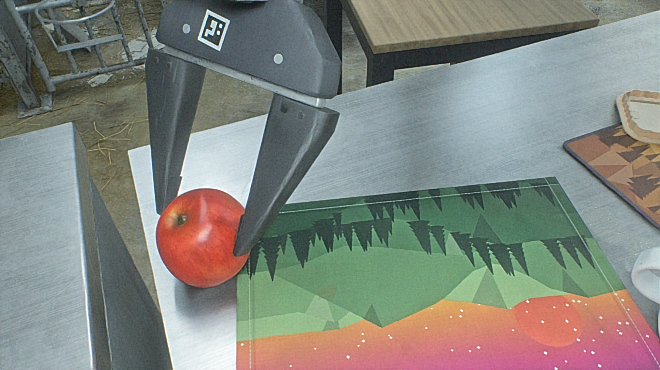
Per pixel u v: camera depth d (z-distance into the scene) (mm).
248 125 496
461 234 392
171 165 348
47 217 388
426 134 481
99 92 2074
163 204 355
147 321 541
